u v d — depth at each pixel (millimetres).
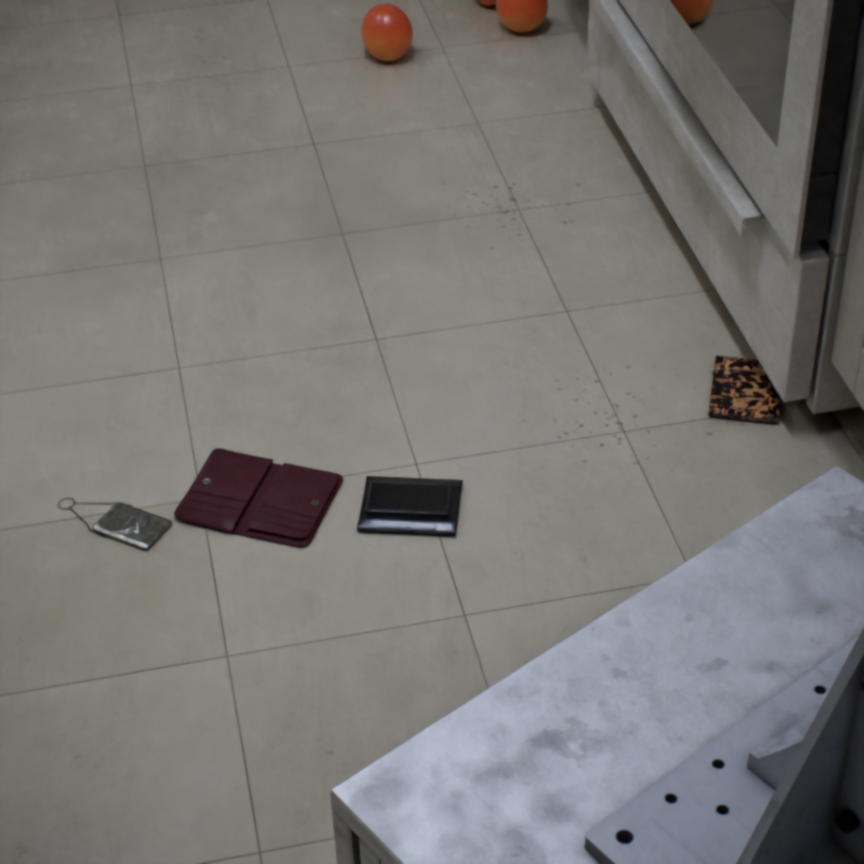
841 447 1849
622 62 2220
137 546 1752
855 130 1629
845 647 973
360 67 2535
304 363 1987
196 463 1855
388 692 1597
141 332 2041
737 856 866
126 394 1951
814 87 1596
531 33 2605
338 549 1747
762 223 1810
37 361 2002
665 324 2028
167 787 1519
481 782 918
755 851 809
